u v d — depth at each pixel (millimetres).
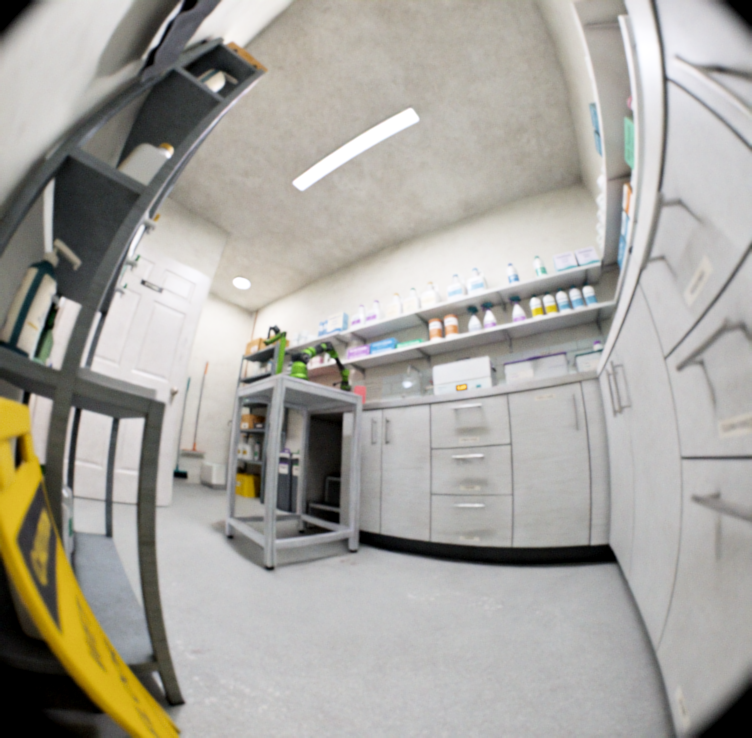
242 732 159
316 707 272
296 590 843
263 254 3096
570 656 338
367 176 2143
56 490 204
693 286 218
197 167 1860
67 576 134
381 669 421
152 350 1826
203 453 3310
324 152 1902
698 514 204
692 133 107
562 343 1737
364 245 3001
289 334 3591
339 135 1759
